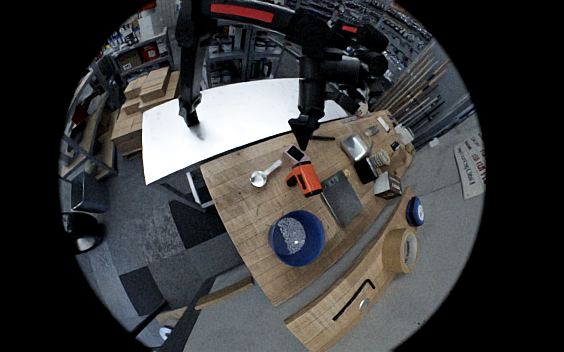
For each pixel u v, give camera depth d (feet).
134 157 3.761
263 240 1.302
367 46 0.689
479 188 0.366
